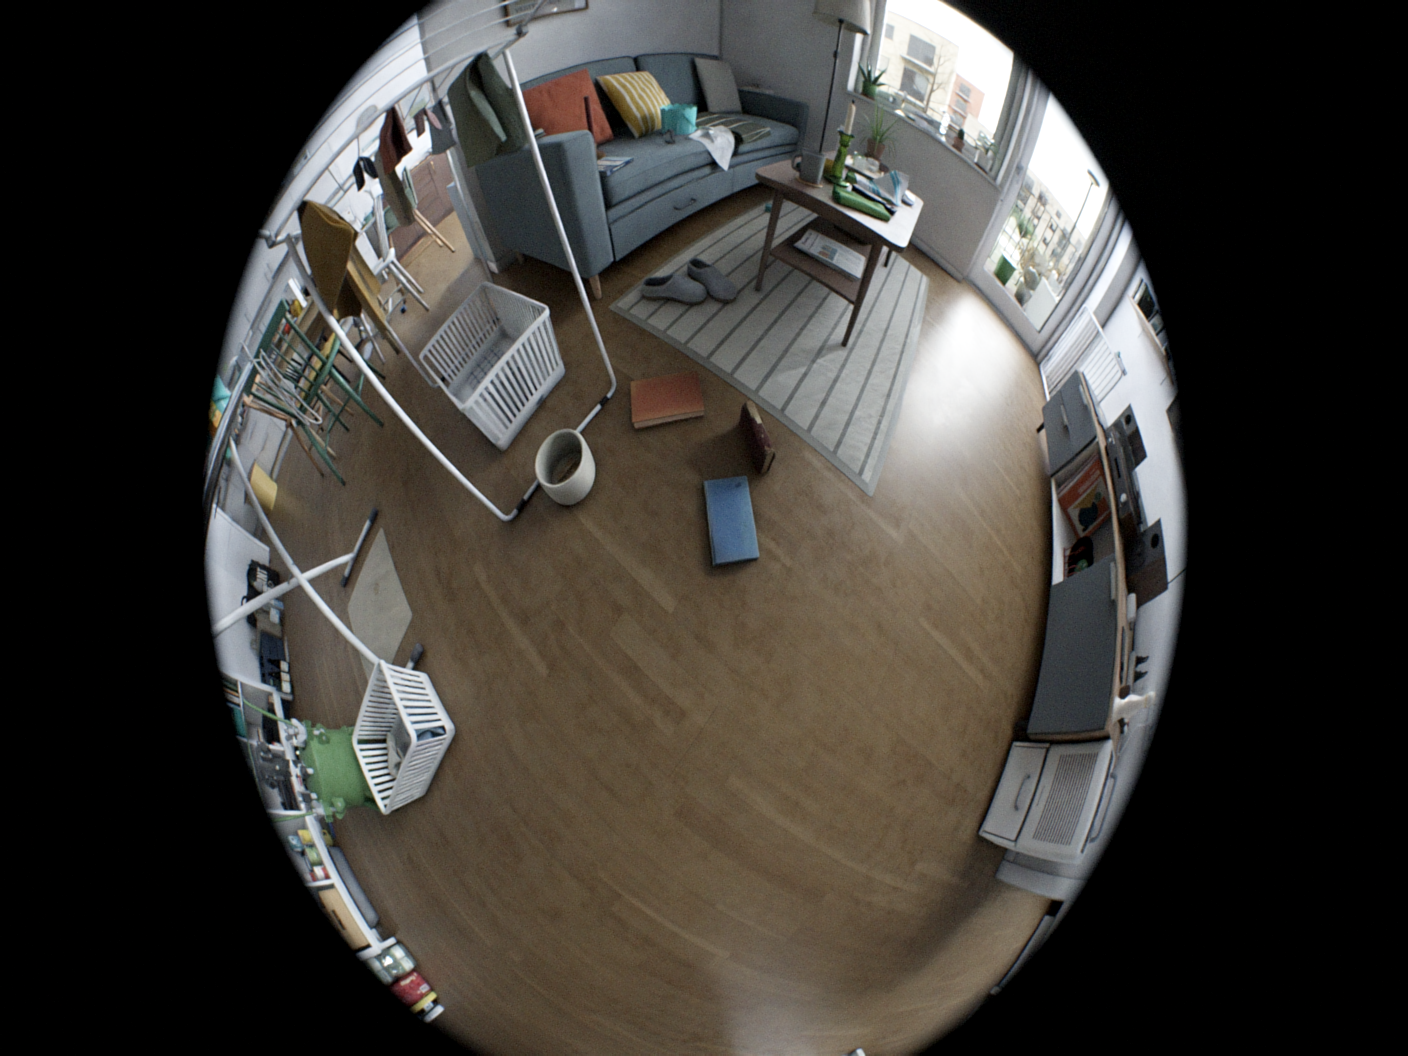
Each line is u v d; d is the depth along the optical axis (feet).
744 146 3.403
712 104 3.684
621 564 2.464
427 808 1.574
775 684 2.161
